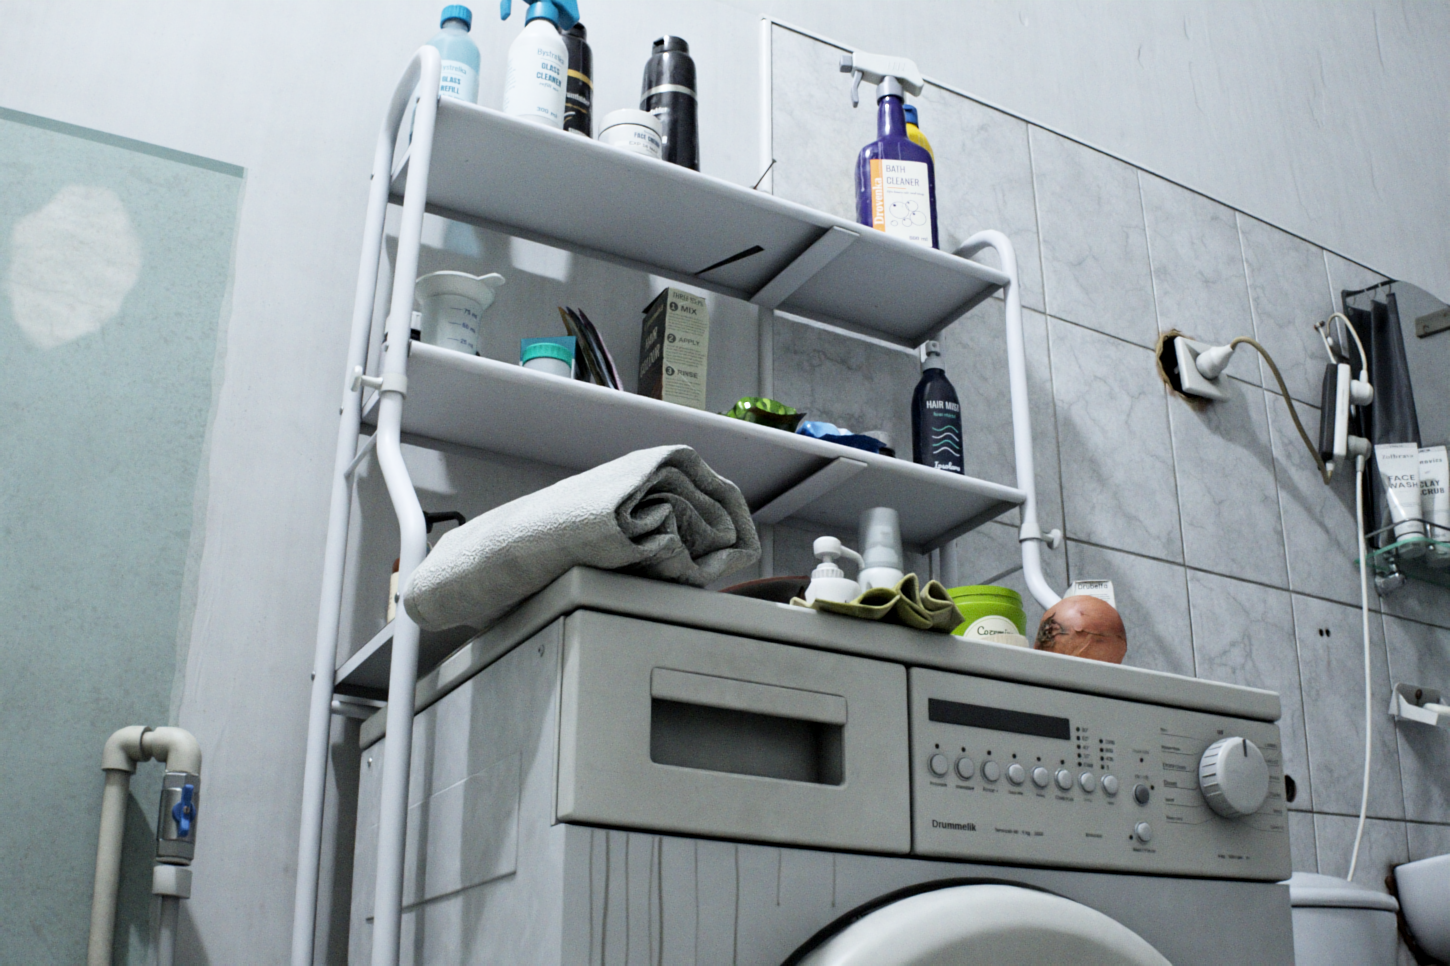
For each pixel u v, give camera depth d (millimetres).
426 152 1341
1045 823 1001
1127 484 1922
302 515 1383
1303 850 1872
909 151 1690
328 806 1306
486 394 1368
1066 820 1010
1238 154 2326
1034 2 2191
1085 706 1052
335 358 1452
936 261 1620
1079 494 1872
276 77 1519
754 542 956
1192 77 2335
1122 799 1041
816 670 951
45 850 1170
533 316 1579
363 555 1401
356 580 1389
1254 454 2075
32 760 1189
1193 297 2122
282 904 1256
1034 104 2104
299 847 1231
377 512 1422
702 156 1765
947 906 904
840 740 949
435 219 1559
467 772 999
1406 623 2136
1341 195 2448
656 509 917
